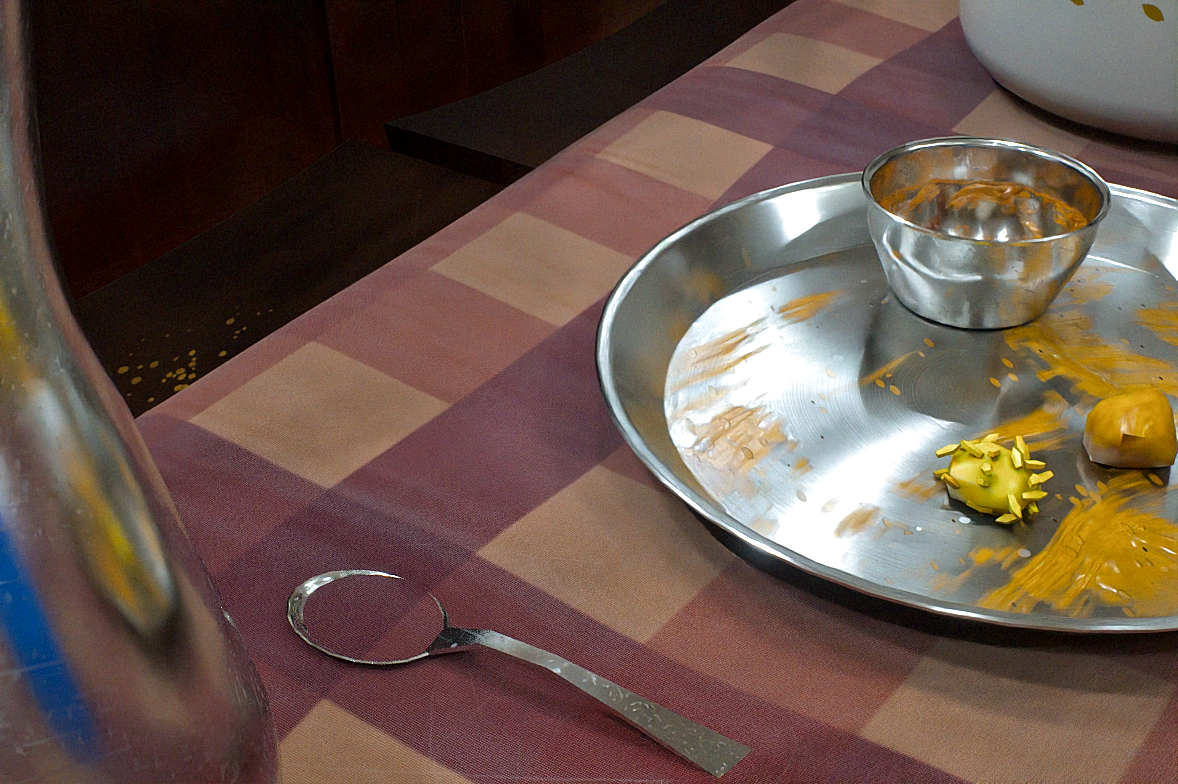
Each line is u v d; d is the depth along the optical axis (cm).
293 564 36.2
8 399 16.6
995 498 36.9
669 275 46.0
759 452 40.0
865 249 49.8
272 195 85.4
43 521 17.2
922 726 31.6
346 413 41.9
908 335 45.0
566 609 34.5
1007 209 48.4
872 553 36.3
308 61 91.9
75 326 18.6
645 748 31.1
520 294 47.7
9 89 15.6
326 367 43.8
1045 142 57.6
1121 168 55.4
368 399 42.5
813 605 35.0
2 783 17.2
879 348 44.4
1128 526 36.9
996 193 48.5
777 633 34.2
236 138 89.1
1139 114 54.4
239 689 21.9
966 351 44.1
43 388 17.3
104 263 83.9
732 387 42.8
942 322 45.2
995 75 59.5
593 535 36.8
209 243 81.5
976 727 31.6
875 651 33.7
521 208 52.4
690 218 52.5
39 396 17.2
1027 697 32.3
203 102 86.1
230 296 76.7
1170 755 30.8
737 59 64.1
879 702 32.3
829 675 33.0
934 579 35.4
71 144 79.5
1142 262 48.1
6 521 16.7
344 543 36.7
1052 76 55.9
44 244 17.5
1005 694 32.4
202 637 20.8
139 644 18.9
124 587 18.7
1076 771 30.4
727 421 41.3
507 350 45.0
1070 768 30.5
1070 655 33.4
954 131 58.5
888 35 67.6
